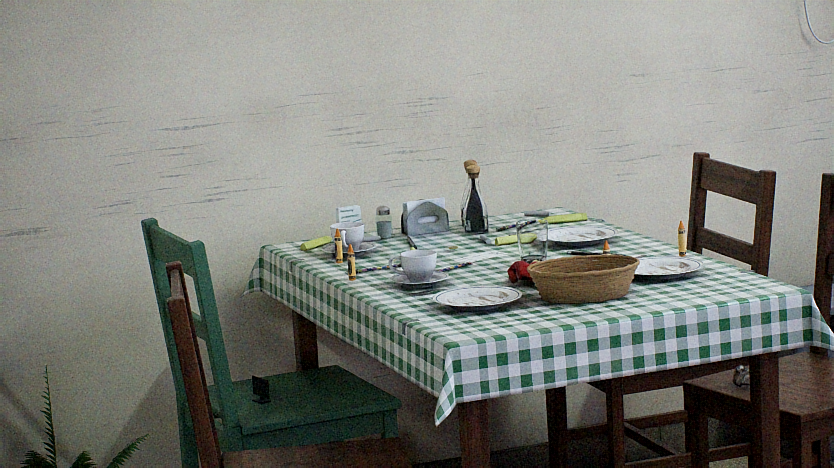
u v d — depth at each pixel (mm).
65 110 5164
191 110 5276
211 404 5013
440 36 5480
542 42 5584
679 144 5774
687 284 4596
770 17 5813
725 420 4883
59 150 5174
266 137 5356
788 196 5921
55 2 5114
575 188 5684
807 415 4653
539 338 4256
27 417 5250
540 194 5650
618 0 5643
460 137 5543
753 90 5830
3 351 5203
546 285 4479
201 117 5288
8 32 5086
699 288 4551
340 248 5022
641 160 5741
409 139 5494
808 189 5941
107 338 5291
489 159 5582
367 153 5459
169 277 4495
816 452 5199
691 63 5749
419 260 4698
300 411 4904
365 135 5449
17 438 5249
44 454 5280
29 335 5219
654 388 5186
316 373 5235
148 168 5260
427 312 4478
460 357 4199
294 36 5341
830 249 5118
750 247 5269
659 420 5601
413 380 4375
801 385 4873
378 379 5568
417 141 5502
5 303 5186
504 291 4557
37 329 5224
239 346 5417
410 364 4386
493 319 4382
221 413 4810
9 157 5134
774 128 5872
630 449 5855
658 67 5715
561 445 5508
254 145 5348
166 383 5364
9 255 5171
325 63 5381
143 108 5232
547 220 5354
